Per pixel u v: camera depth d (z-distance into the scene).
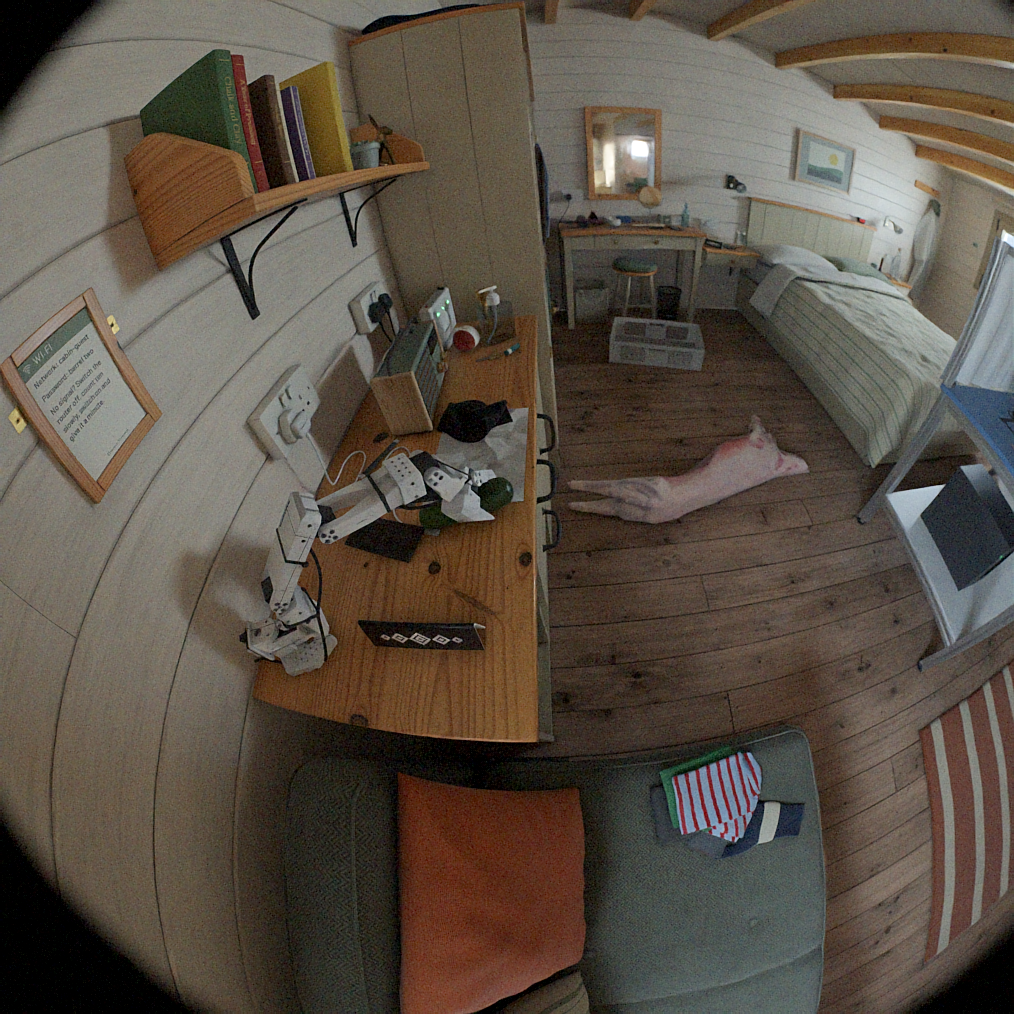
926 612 0.991
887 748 0.693
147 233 0.195
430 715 0.362
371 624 0.394
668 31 1.216
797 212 2.147
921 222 1.903
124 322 0.203
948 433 1.368
